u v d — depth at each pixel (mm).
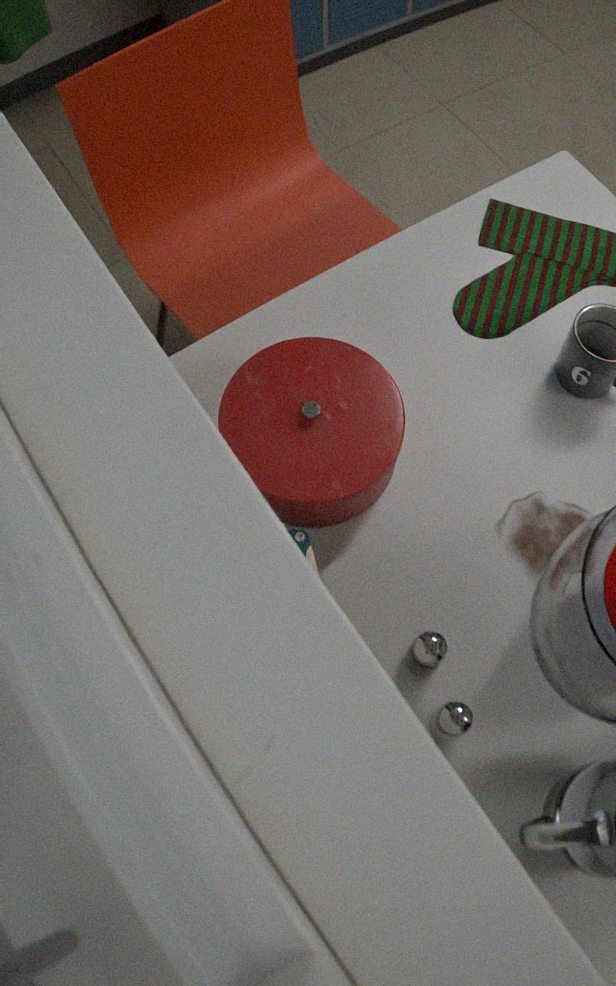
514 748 806
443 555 885
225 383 968
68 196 2027
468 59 2216
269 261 1383
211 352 984
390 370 972
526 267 1023
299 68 2151
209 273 1377
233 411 855
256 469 830
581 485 913
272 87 1325
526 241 1039
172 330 1862
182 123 1264
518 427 942
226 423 850
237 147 1375
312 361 876
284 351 882
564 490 911
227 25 1167
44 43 2064
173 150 1295
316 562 884
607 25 2299
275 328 996
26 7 971
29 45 1020
